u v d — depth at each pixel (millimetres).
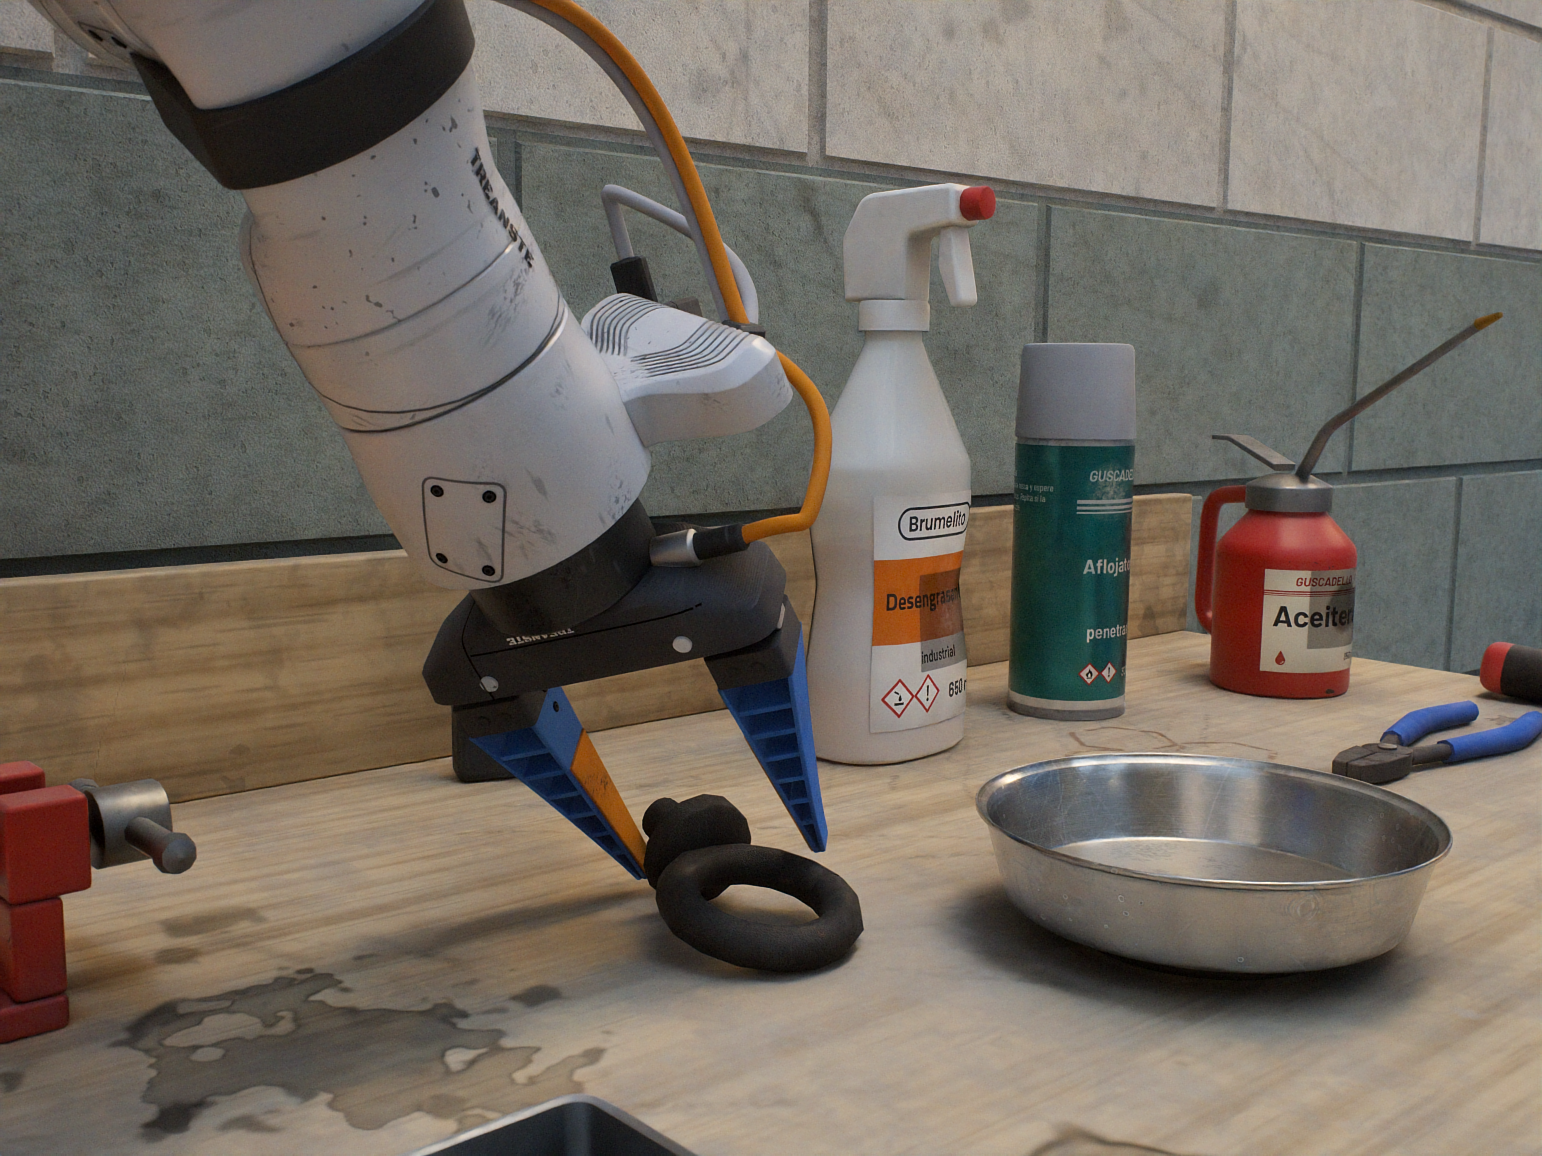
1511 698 889
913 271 720
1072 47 999
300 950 487
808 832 511
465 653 457
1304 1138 372
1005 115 964
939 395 734
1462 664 1456
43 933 421
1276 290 1183
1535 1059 416
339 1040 422
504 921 514
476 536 404
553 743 492
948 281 703
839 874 566
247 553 682
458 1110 383
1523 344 1465
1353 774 691
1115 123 1035
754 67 832
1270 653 880
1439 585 1408
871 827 625
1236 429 1168
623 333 458
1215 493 961
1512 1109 388
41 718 611
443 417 385
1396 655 1370
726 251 507
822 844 514
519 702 478
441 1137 369
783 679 475
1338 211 1228
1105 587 814
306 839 603
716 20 812
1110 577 815
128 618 628
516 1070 405
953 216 695
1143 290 1075
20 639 602
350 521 709
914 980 467
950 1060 413
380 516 719
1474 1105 390
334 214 349
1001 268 978
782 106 848
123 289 633
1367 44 1229
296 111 327
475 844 598
